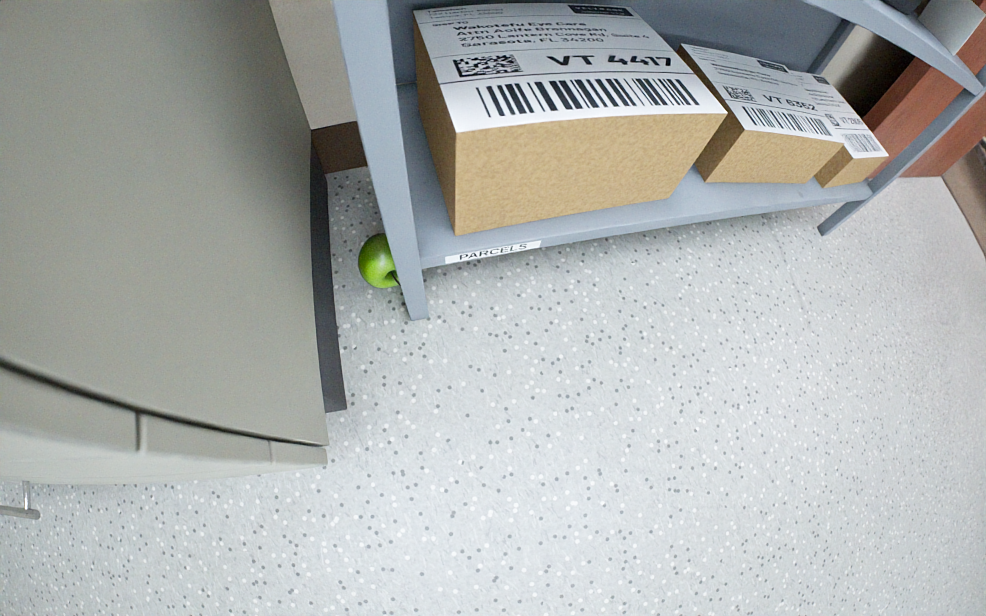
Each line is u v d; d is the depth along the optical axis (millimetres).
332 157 585
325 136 542
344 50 166
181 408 143
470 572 395
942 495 421
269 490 413
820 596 368
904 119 519
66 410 78
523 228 402
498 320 529
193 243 180
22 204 67
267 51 331
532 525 423
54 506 338
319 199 528
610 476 452
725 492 445
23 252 67
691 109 304
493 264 564
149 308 134
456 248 387
